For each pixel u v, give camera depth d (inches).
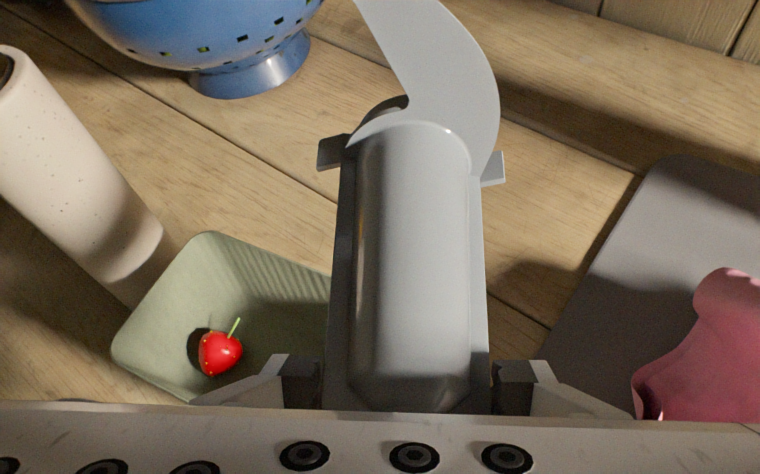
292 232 14.32
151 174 16.17
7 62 8.56
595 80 15.19
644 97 14.63
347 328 5.74
